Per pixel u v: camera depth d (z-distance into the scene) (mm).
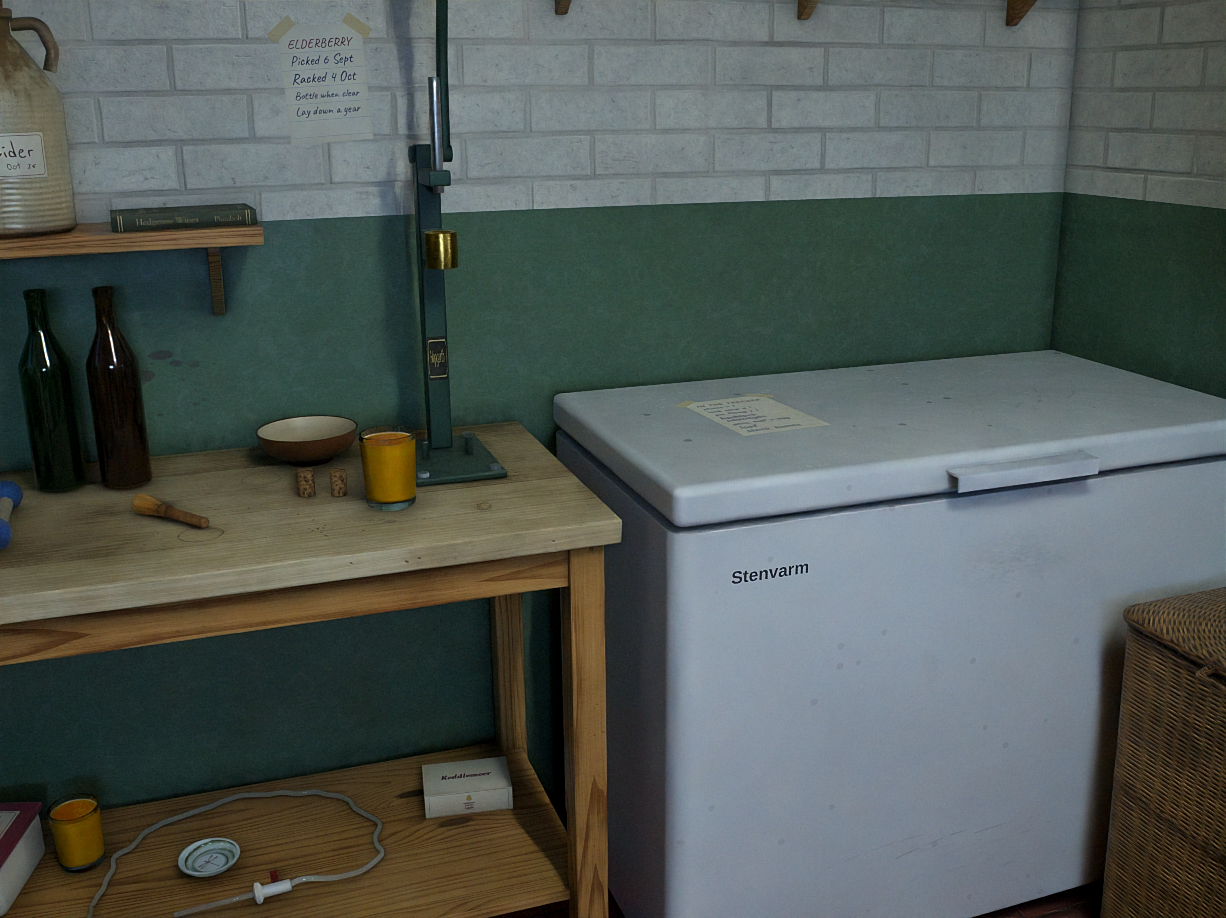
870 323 2269
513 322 2029
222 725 2050
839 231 2192
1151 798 1697
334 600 1501
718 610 1548
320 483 1737
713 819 1641
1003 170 2277
